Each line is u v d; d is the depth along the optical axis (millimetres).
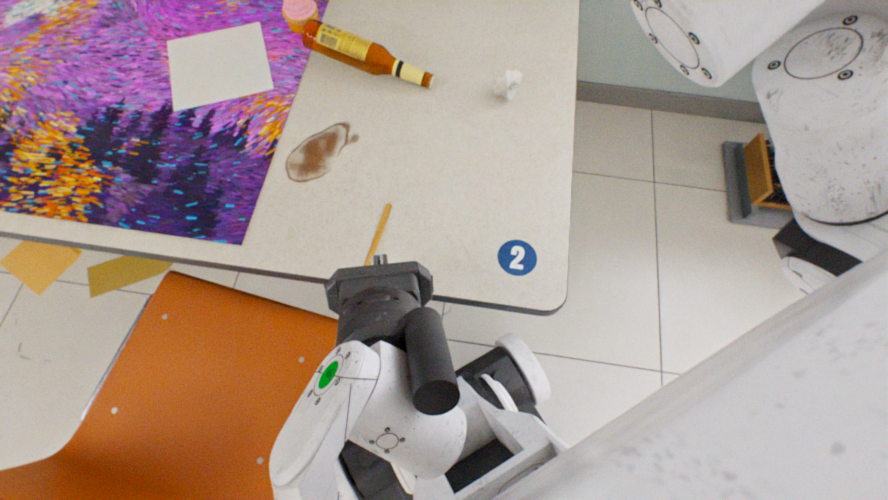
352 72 786
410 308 430
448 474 574
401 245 658
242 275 1429
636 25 1408
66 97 756
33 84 767
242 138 726
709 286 1428
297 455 294
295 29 806
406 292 453
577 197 1550
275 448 326
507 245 659
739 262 1461
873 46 228
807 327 66
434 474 358
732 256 1469
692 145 1639
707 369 107
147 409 850
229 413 850
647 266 1453
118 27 820
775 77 257
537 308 623
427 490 463
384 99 763
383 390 327
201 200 681
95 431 831
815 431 51
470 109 757
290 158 716
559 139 734
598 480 57
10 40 806
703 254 1471
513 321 1379
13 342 1340
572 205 1538
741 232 1503
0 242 1467
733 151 1625
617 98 1673
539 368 1129
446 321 1377
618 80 1612
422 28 829
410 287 478
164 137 726
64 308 1382
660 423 62
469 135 736
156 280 1420
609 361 1334
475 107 758
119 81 770
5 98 755
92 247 663
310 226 669
